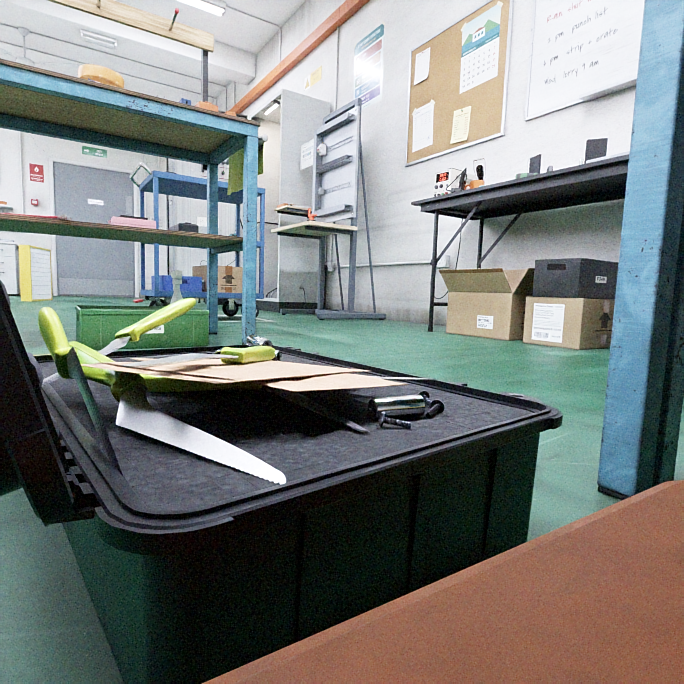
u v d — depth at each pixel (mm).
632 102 2132
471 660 84
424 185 3314
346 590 233
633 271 466
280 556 203
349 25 4052
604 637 91
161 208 7942
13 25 5344
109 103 1361
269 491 187
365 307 3974
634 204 463
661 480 503
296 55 4746
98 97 1344
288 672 80
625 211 471
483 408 366
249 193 1623
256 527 178
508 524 334
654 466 504
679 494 161
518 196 2341
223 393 387
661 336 465
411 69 3376
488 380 1154
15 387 124
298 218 4268
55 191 7087
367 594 244
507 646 88
